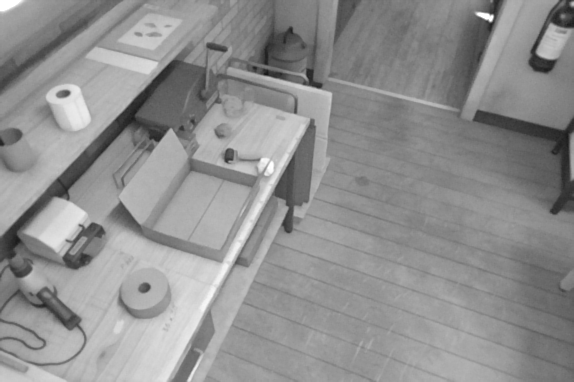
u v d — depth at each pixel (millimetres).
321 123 2818
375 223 2858
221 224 1750
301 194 2757
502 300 2530
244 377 2240
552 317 2470
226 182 1888
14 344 1441
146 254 1662
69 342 1448
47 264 1629
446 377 2256
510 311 2489
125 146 2020
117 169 1813
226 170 1847
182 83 1974
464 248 2748
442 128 3444
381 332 2399
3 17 1118
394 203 2964
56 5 1235
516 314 2478
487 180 3109
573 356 2334
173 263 1640
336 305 2494
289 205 2591
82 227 1613
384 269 2645
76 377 1379
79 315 1506
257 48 3370
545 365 2302
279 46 3327
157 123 1928
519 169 3182
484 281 2606
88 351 1430
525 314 2479
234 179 1871
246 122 2136
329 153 3251
